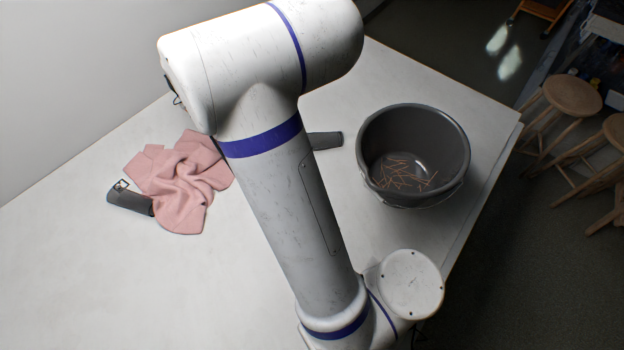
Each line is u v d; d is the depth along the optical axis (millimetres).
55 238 987
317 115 1308
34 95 930
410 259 711
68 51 939
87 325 869
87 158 1140
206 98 352
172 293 924
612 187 2178
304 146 450
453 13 3198
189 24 1231
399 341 893
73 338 852
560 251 1943
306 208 469
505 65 2825
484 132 1313
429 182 1130
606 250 1964
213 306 912
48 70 923
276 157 420
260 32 369
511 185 2171
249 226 1043
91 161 1135
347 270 570
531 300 1781
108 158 1145
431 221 1090
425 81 1451
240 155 417
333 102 1351
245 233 1030
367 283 711
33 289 908
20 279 920
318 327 582
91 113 1104
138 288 926
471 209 1125
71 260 955
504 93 2638
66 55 940
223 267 971
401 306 659
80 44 955
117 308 895
